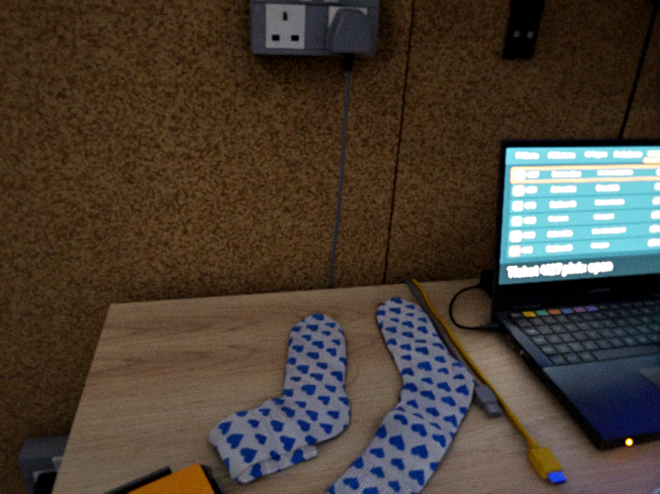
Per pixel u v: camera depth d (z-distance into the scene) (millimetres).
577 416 512
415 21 641
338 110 671
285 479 444
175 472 428
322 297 717
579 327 645
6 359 733
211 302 692
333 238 703
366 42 571
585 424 501
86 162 635
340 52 572
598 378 556
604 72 726
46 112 600
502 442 493
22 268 678
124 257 701
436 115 703
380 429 484
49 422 797
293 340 608
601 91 738
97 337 748
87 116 611
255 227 722
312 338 613
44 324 721
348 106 672
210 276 741
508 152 628
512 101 716
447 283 768
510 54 678
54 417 795
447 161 737
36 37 564
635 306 698
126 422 494
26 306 703
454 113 707
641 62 680
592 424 494
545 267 672
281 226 729
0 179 622
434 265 815
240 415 474
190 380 552
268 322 656
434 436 475
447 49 665
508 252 656
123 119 621
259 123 658
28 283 689
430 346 604
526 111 728
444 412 515
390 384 561
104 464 449
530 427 512
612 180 668
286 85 643
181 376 557
